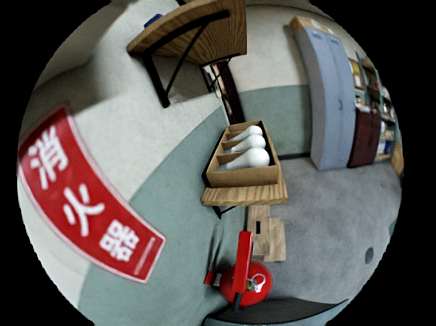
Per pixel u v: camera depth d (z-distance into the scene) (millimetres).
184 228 191
